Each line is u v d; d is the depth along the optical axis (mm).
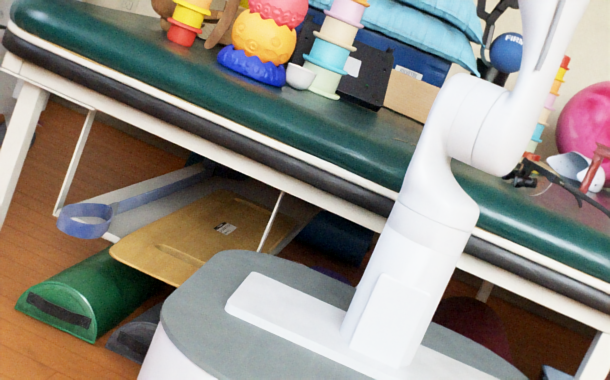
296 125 1229
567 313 1227
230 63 1357
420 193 917
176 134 1301
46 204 1988
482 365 1111
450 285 2807
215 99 1243
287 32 1361
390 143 1253
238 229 1716
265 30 1343
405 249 925
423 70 2102
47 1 1307
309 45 1712
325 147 1222
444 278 939
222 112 1248
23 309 1412
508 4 1241
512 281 1235
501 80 2264
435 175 923
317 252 2540
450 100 903
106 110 1317
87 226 1356
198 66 1272
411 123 1844
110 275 1524
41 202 1988
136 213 1603
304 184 1274
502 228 1191
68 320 1392
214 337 854
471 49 2057
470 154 905
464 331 1620
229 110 1242
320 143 1223
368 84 1717
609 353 1223
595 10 2745
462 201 919
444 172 942
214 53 1549
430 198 912
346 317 979
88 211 1468
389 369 933
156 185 1858
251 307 949
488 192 1209
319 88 1593
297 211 2162
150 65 1257
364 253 2495
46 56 1285
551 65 881
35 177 2154
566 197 1590
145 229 1478
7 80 2045
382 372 916
